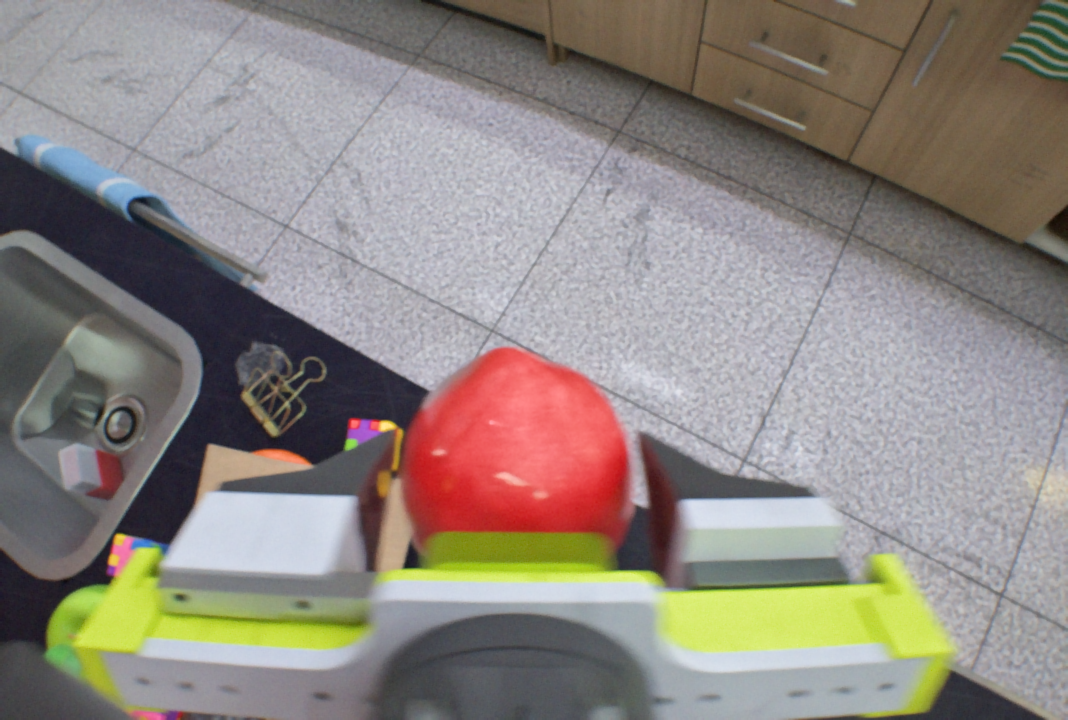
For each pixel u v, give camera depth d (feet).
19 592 1.735
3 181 2.211
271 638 0.448
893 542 4.300
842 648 0.444
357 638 0.440
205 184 5.735
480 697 0.303
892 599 0.478
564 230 5.237
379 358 5.056
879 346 4.720
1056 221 4.396
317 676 0.430
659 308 4.968
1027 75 3.423
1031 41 3.039
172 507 1.771
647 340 4.902
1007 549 4.195
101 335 2.515
